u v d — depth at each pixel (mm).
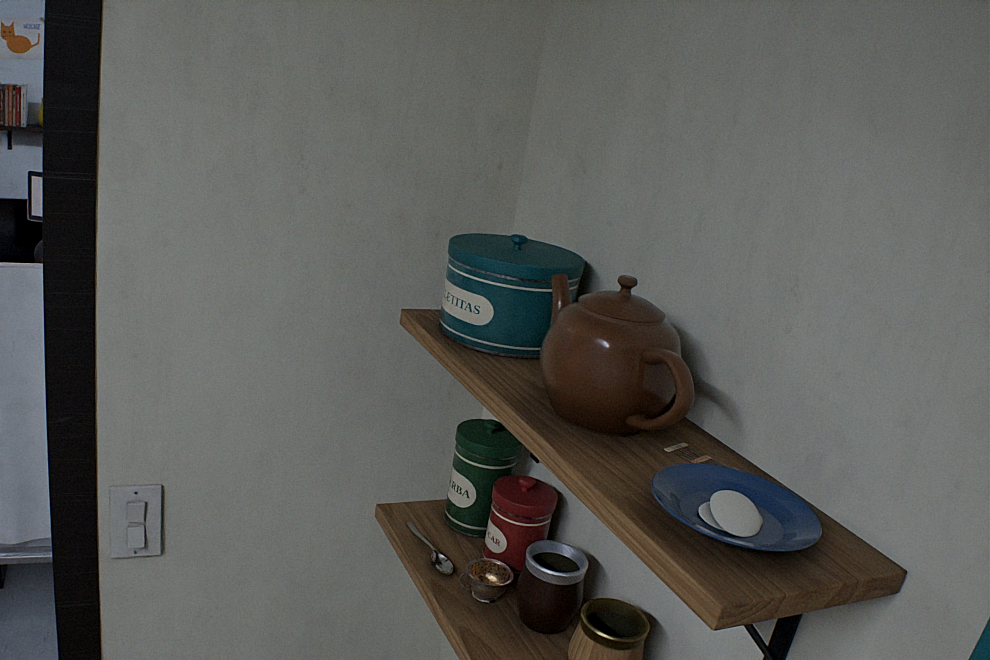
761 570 605
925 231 617
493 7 1113
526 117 1190
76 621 1229
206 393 1174
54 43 942
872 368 666
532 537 1064
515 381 917
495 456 1127
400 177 1157
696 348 872
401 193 1167
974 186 576
